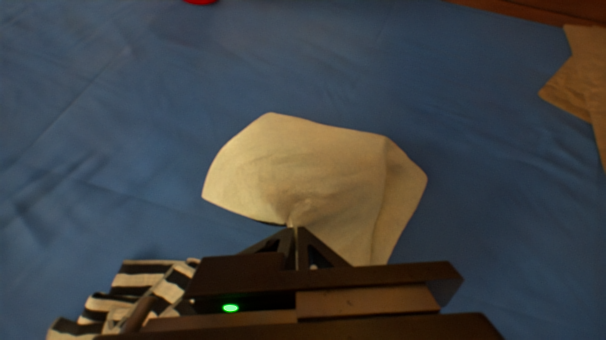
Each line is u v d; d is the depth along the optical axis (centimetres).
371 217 17.0
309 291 6.4
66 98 24.2
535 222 21.6
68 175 21.5
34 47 26.2
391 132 24.2
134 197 21.1
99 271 19.0
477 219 21.5
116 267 19.1
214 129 23.6
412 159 23.3
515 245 20.8
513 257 20.5
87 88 24.7
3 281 18.5
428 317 5.3
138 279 18.2
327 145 16.9
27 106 23.7
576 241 21.1
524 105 25.9
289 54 27.1
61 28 27.3
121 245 19.7
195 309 6.9
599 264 20.5
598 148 24.3
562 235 21.3
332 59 27.1
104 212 20.6
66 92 24.4
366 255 17.6
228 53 26.9
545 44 29.1
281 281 6.6
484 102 25.8
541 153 24.0
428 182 22.5
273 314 6.3
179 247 19.8
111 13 28.3
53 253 19.3
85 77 25.1
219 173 16.3
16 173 21.4
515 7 38.0
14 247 19.4
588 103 26.0
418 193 20.5
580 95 26.5
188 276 18.5
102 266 19.1
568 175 23.3
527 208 22.0
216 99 24.8
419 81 26.5
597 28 30.2
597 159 24.0
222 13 28.9
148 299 6.7
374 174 16.4
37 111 23.6
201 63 26.3
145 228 20.2
